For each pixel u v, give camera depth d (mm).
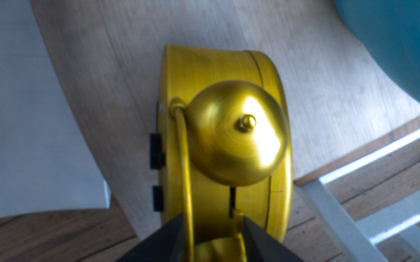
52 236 837
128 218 260
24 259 813
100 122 250
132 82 260
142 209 265
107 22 250
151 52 265
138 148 263
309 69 317
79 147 376
